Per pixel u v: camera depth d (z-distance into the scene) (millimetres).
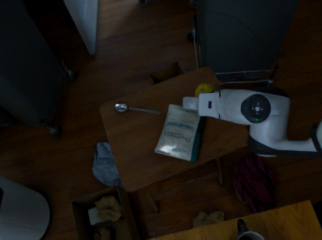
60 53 2147
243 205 1483
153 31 2144
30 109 1507
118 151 987
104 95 1914
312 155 567
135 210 1533
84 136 1783
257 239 689
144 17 2228
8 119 1701
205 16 1266
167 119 985
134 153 977
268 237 738
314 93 1747
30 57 1446
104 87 1946
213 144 961
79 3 1844
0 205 1111
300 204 765
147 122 1029
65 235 1508
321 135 535
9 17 1248
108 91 1926
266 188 1426
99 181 1633
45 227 1504
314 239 719
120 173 949
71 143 1770
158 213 1513
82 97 1927
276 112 652
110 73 1998
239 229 723
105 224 1511
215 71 1638
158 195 1444
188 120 963
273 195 1444
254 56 1508
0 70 1223
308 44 1932
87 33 1949
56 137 1762
